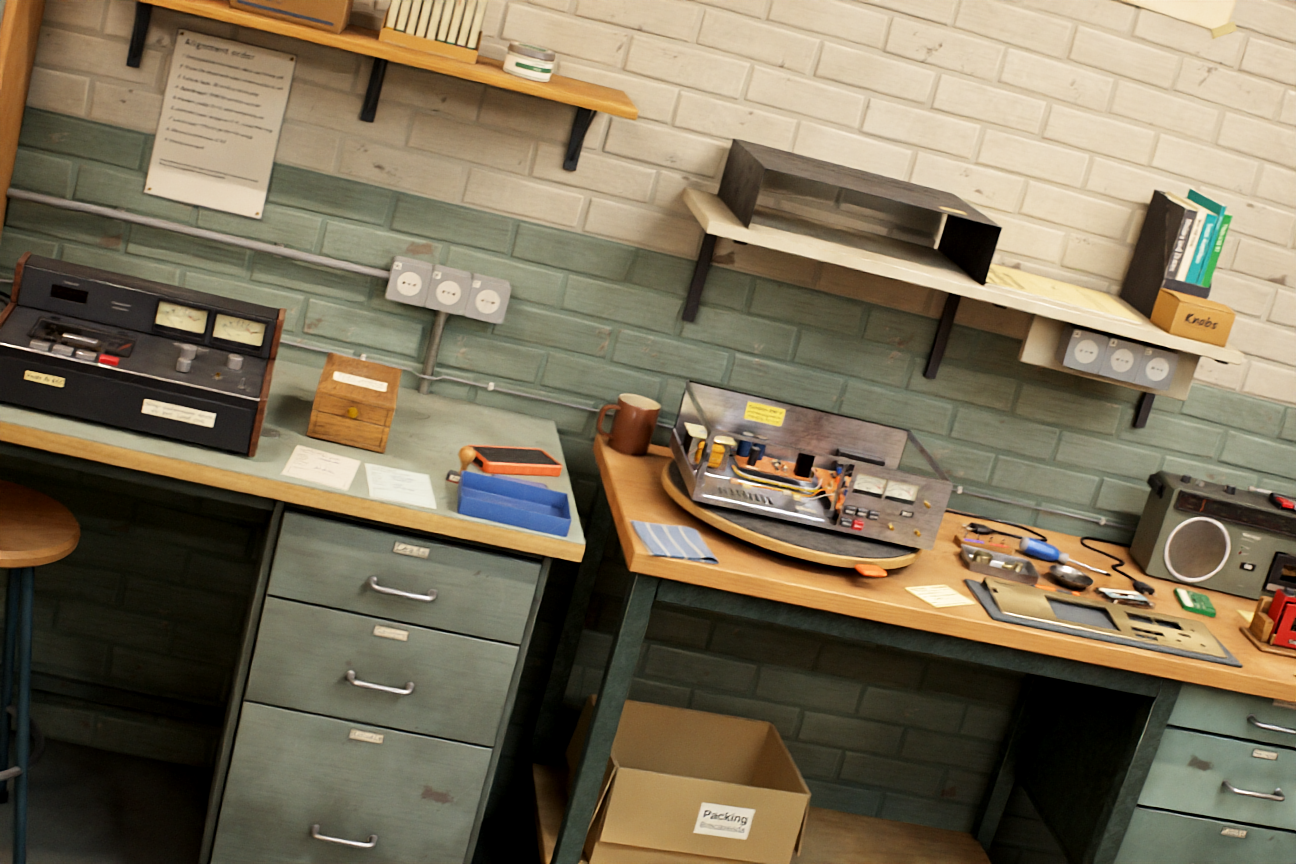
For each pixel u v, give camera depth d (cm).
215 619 369.8
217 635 370.7
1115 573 368.0
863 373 371.4
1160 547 369.7
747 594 314.2
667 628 382.4
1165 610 354.0
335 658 308.6
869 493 328.2
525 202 353.0
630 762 371.4
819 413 353.1
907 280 335.2
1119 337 351.7
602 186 353.9
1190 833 346.1
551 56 329.0
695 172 355.5
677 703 387.8
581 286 359.1
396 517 300.9
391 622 308.0
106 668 370.2
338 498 298.7
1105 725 359.2
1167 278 352.8
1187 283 353.6
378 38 329.1
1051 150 362.7
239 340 317.5
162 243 346.6
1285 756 343.8
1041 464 382.5
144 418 296.5
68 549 311.1
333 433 318.6
